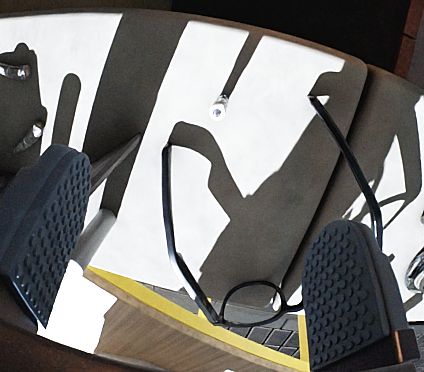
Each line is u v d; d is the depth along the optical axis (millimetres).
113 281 374
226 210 220
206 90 177
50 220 63
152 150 203
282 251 234
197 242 240
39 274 61
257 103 177
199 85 176
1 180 228
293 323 1733
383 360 56
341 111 171
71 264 182
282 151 190
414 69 888
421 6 680
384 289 69
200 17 157
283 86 169
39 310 61
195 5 858
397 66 816
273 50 159
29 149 217
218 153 197
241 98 176
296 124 180
